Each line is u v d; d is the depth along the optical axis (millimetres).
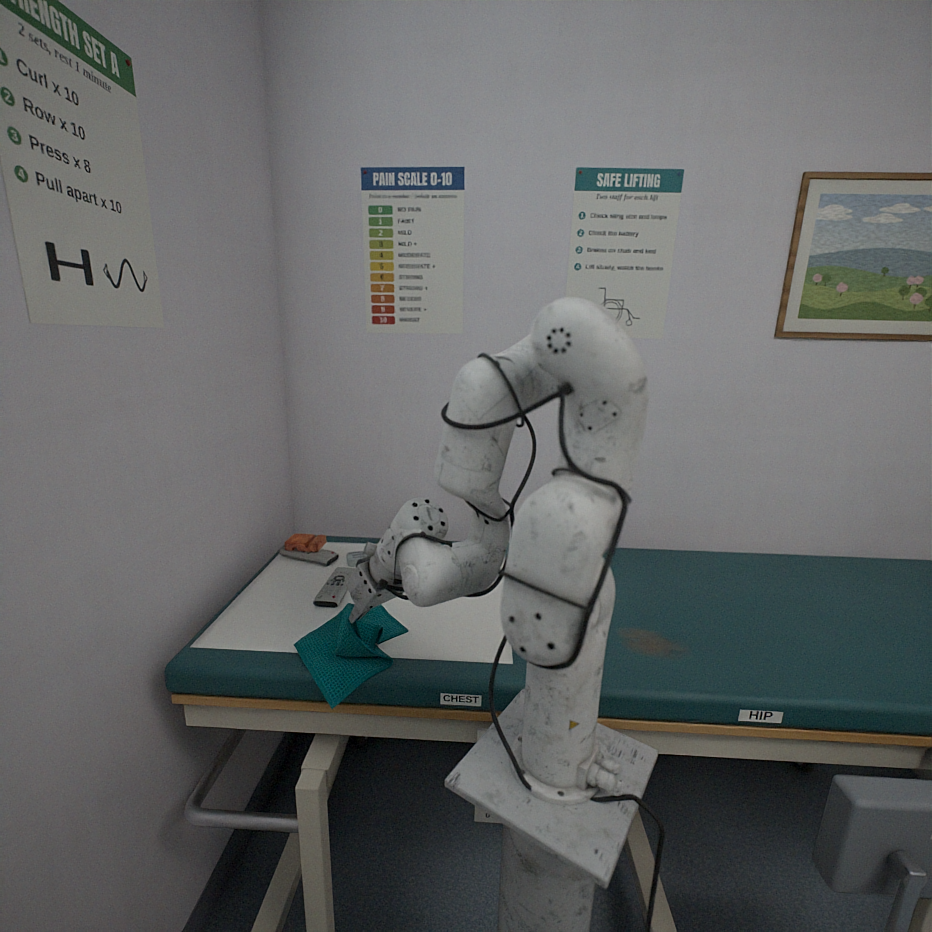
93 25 747
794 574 1269
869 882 743
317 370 1487
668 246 1349
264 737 1438
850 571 1293
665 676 875
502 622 548
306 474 1571
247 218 1237
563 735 615
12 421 640
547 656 518
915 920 843
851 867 738
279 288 1434
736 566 1308
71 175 715
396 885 1245
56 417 706
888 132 1258
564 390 502
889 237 1312
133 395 858
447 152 1323
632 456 529
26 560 666
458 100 1292
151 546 918
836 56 1225
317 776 849
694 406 1454
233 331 1187
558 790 632
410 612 1058
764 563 1329
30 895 689
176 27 940
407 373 1475
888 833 719
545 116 1290
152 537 920
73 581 745
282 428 1493
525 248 1372
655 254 1356
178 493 994
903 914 713
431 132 1313
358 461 1551
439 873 1274
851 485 1487
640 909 1203
